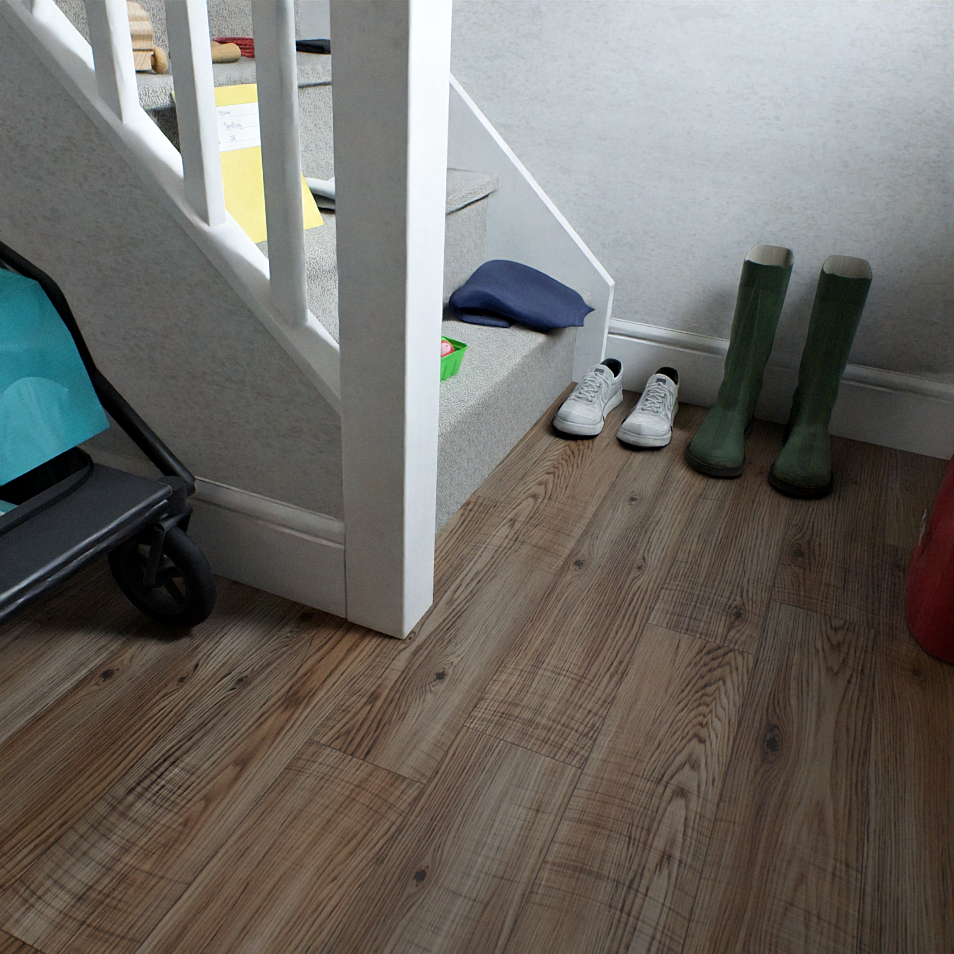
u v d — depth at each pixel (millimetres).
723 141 1658
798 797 998
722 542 1441
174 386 1182
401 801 965
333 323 1405
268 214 1013
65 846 896
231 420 1168
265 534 1215
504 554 1379
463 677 1137
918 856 938
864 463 1705
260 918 840
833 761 1047
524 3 1692
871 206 1606
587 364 1937
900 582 1370
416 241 939
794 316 1746
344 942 824
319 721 1059
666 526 1474
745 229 1711
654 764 1029
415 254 944
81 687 1087
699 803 984
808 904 883
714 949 837
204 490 1232
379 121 877
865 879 911
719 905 877
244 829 924
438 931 838
